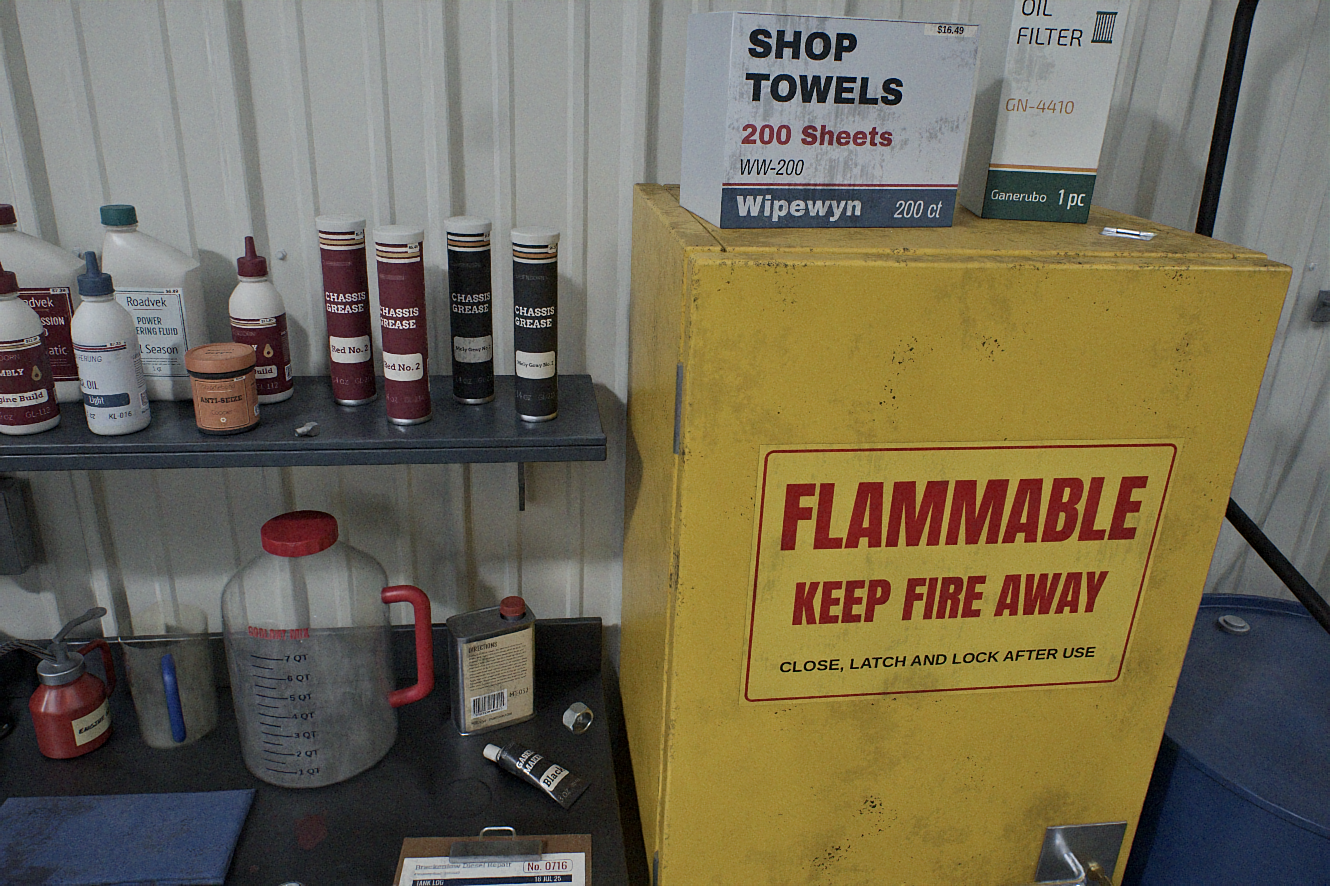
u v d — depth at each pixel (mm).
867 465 942
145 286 1158
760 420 910
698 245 884
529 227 1151
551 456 1131
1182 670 1407
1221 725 1292
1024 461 965
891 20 935
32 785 1250
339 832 1197
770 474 931
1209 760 1225
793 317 876
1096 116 1052
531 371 1172
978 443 950
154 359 1191
